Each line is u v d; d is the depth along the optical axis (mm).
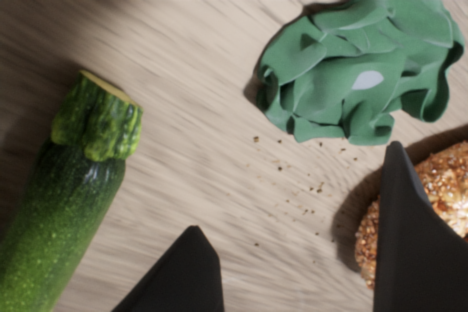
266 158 269
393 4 222
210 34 214
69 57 204
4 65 200
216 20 211
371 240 294
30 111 215
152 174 255
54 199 202
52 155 199
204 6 206
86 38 201
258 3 211
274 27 220
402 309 68
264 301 357
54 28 195
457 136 298
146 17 202
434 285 69
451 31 229
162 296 121
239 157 263
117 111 195
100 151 197
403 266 76
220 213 287
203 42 216
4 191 238
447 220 277
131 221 273
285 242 320
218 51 220
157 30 207
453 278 68
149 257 295
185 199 273
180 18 206
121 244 282
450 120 287
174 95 229
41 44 198
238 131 252
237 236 304
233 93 237
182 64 220
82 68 209
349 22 212
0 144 222
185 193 270
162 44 211
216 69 226
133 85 220
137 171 252
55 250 213
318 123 259
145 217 273
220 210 285
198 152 254
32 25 192
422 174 281
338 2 220
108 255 285
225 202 282
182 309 125
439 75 258
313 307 380
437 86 260
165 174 258
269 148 265
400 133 284
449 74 265
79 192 201
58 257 216
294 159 275
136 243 285
